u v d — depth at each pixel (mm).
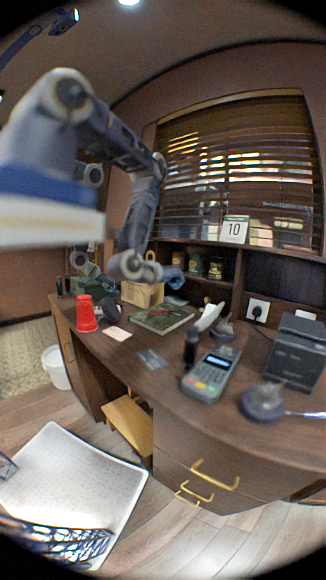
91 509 207
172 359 430
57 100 100
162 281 476
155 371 378
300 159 493
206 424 238
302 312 525
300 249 462
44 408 781
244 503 182
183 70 622
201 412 266
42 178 127
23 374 997
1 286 1494
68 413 819
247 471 182
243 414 250
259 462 160
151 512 303
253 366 402
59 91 92
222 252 767
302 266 553
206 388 296
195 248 854
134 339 509
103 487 333
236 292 617
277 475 142
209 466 241
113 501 276
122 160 349
